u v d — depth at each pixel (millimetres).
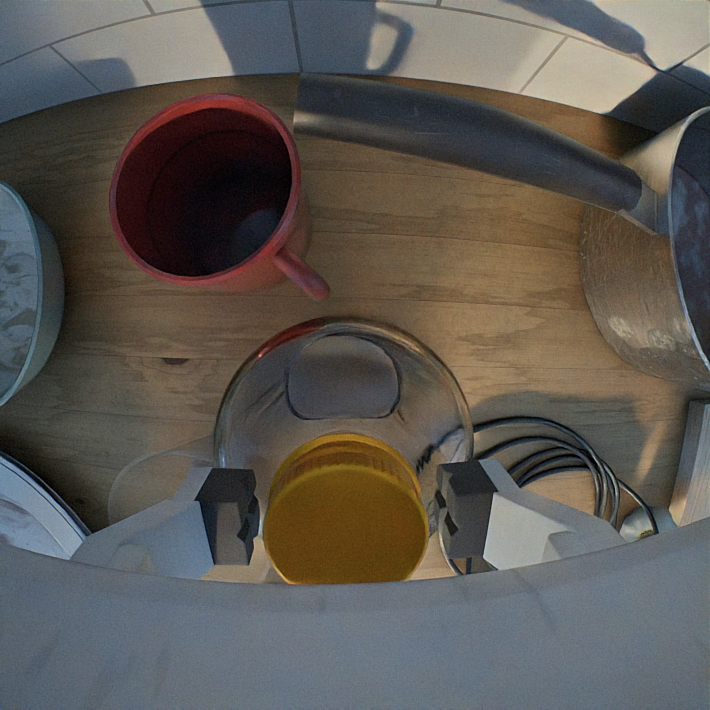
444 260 244
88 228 231
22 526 234
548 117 239
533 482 260
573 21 148
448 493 84
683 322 160
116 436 244
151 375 242
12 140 220
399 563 66
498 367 251
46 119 221
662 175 156
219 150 190
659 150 163
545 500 73
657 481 266
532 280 248
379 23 176
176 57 197
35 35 134
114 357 240
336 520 65
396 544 66
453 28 175
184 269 191
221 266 234
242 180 230
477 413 253
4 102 190
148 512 69
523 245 246
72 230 231
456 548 82
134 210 158
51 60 164
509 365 252
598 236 217
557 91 223
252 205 231
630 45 153
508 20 161
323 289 166
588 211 231
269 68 222
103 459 245
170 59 198
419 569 262
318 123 116
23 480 217
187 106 141
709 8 95
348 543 65
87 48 165
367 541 65
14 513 232
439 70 220
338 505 65
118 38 164
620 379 257
